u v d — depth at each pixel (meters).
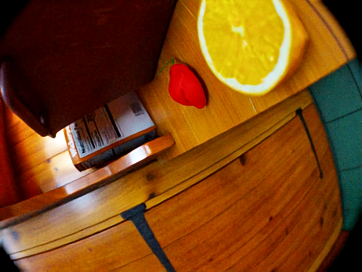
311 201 0.633
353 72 0.474
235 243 0.499
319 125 0.762
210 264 0.463
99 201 0.432
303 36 0.056
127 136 0.367
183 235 0.467
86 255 0.382
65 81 0.172
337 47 0.055
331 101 0.677
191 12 0.147
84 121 0.366
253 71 0.091
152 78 0.297
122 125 0.375
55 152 0.429
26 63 0.110
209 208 0.504
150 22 0.167
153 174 0.486
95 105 0.262
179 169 0.508
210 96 0.187
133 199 0.457
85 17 0.114
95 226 0.412
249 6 0.068
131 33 0.169
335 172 0.746
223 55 0.104
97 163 0.373
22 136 0.404
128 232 0.432
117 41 0.169
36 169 0.401
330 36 0.056
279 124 0.655
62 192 0.298
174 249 0.451
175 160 0.511
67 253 0.366
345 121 0.624
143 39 0.189
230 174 0.546
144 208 0.457
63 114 0.224
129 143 0.376
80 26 0.120
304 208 0.611
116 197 0.447
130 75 0.247
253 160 0.580
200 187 0.512
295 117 0.700
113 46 0.172
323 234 0.630
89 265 0.375
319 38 0.064
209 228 0.490
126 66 0.221
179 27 0.176
